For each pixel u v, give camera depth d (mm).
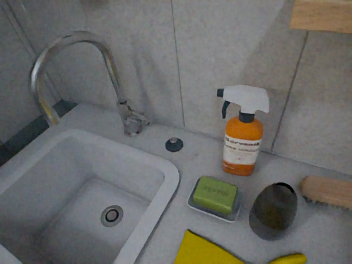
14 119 748
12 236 570
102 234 650
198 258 391
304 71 389
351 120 409
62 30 609
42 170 626
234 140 436
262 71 426
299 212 442
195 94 546
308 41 354
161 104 632
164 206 473
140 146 620
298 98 429
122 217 682
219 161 556
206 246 406
